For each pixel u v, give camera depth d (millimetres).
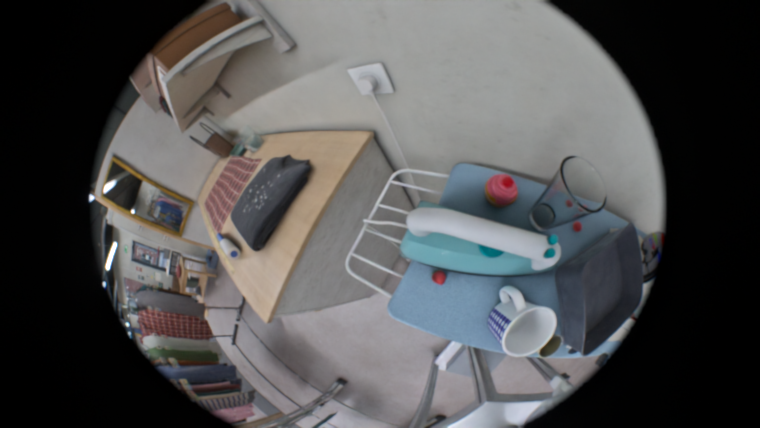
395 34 170
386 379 752
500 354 479
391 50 210
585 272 148
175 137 670
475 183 319
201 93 325
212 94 411
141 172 456
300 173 465
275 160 572
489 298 226
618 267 93
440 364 630
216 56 116
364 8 119
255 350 1134
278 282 378
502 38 101
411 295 276
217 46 100
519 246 137
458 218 168
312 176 486
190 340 376
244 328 1309
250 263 442
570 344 81
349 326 1049
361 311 1080
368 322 1027
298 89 396
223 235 573
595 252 122
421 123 392
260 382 877
